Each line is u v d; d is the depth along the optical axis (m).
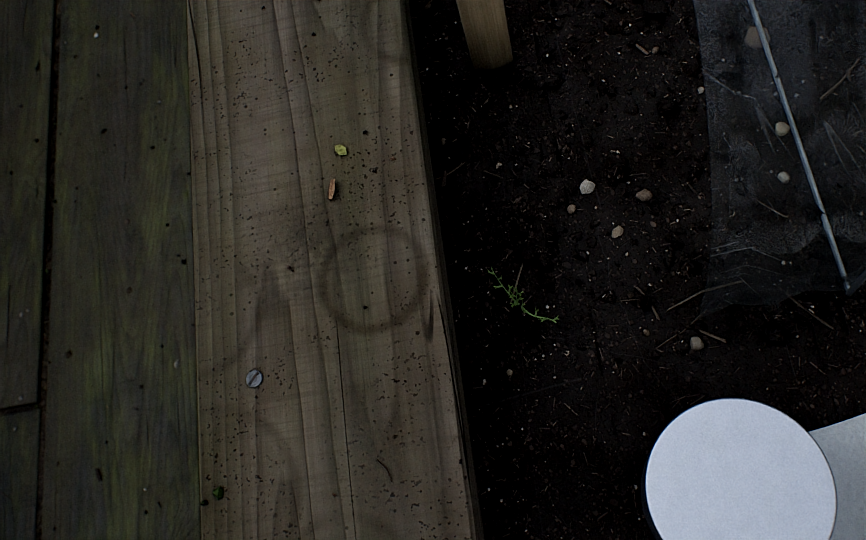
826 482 0.340
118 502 1.032
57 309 1.138
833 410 0.403
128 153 1.201
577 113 0.477
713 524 0.343
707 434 0.355
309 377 0.380
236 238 0.411
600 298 0.440
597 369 0.428
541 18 0.501
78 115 1.240
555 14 0.501
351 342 0.382
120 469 1.046
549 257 0.450
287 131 0.426
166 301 1.112
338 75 0.431
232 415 0.381
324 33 0.441
